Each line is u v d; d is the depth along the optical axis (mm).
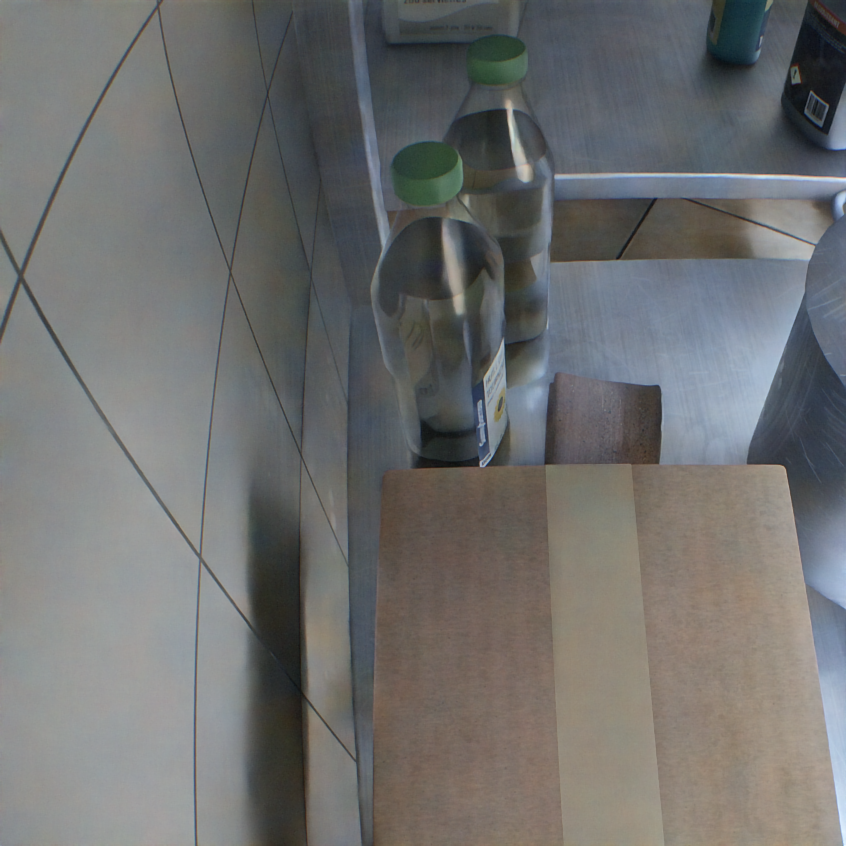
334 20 441
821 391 514
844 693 643
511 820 415
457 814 413
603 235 1028
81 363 271
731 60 808
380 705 424
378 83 743
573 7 825
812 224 1086
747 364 731
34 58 175
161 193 340
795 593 476
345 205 594
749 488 494
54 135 217
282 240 599
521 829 415
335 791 669
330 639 714
